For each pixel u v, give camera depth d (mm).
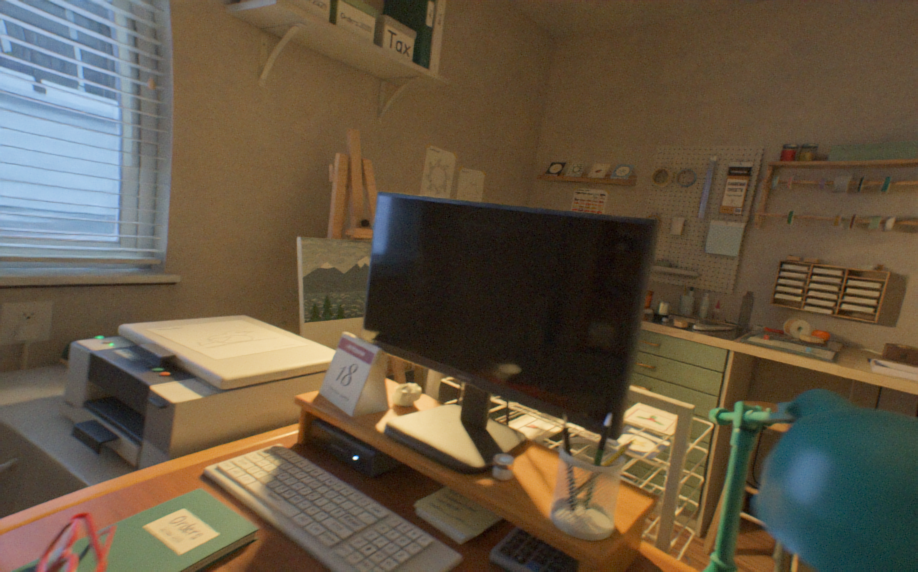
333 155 2050
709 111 2621
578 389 726
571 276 729
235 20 1687
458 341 857
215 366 993
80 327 1523
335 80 1999
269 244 1906
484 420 876
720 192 2570
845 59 2321
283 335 1261
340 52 1871
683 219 2655
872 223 2168
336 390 949
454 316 861
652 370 2199
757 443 2516
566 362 736
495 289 810
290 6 1538
